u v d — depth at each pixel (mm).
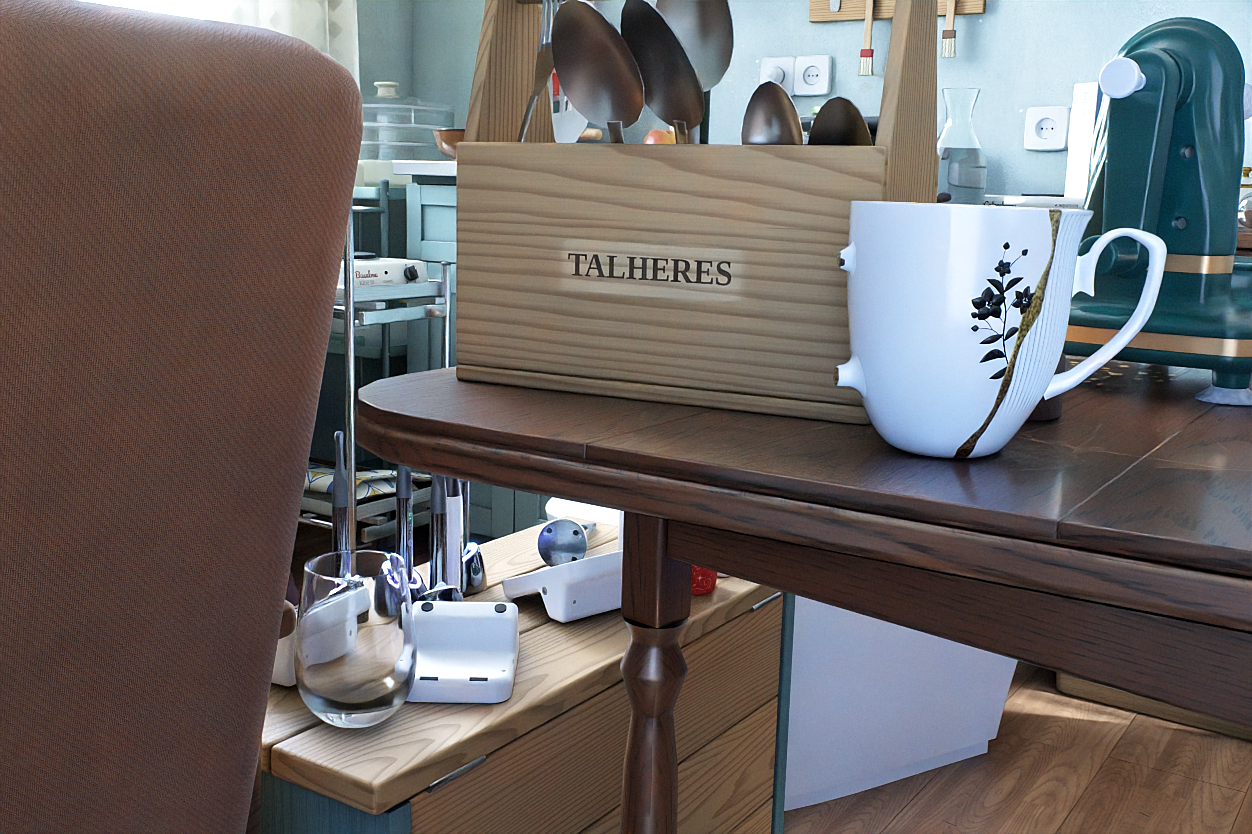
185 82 527
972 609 576
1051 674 2288
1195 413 586
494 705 976
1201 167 612
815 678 1697
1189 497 421
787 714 1386
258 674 697
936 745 1878
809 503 427
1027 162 2477
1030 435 522
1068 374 469
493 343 613
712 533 678
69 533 557
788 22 2712
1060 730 2050
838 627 1689
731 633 1258
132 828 658
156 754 652
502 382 615
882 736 1802
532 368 605
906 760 1849
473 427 512
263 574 668
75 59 485
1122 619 528
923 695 1825
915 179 557
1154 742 2017
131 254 530
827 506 423
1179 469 464
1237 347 601
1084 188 2163
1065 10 2402
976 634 576
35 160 481
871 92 2632
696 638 1192
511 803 979
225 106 544
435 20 3241
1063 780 1876
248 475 633
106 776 629
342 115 601
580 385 595
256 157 565
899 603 602
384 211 2719
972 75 2513
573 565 1131
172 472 592
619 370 584
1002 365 446
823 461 462
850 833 1703
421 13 3263
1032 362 451
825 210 528
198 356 579
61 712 590
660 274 567
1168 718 2099
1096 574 374
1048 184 2461
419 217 2715
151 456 578
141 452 573
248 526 646
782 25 2720
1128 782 1877
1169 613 366
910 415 460
